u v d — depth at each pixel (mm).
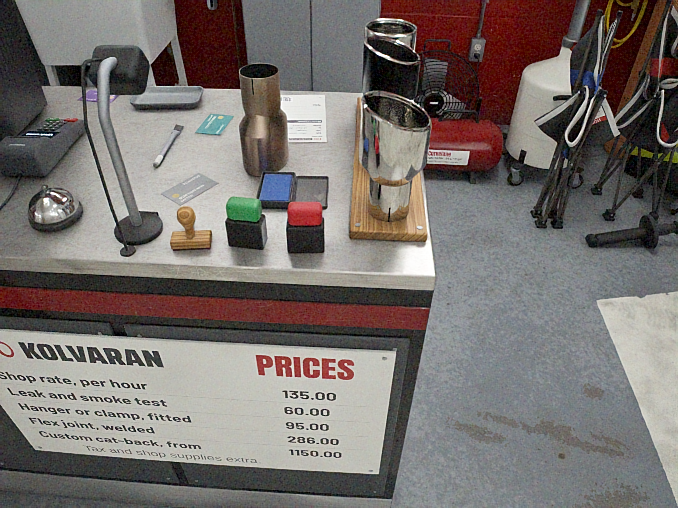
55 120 1037
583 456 1497
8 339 899
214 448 1119
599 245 2196
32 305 844
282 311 820
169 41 2484
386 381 920
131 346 891
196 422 1049
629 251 2186
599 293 1997
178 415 1035
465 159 2432
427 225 846
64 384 985
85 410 1045
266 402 985
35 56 2406
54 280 806
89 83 2675
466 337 1829
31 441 1155
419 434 1549
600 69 1870
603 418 1591
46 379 977
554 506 1388
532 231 2275
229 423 1044
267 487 1249
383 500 1272
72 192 902
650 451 1507
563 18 2588
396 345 861
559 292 1999
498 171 2631
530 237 2245
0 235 813
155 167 963
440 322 1879
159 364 922
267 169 934
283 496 1285
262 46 2326
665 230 2136
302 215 742
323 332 855
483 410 1612
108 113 687
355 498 1272
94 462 1217
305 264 773
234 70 2867
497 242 2216
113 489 1322
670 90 2094
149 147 1017
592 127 2020
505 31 2651
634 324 1880
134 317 855
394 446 1094
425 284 771
